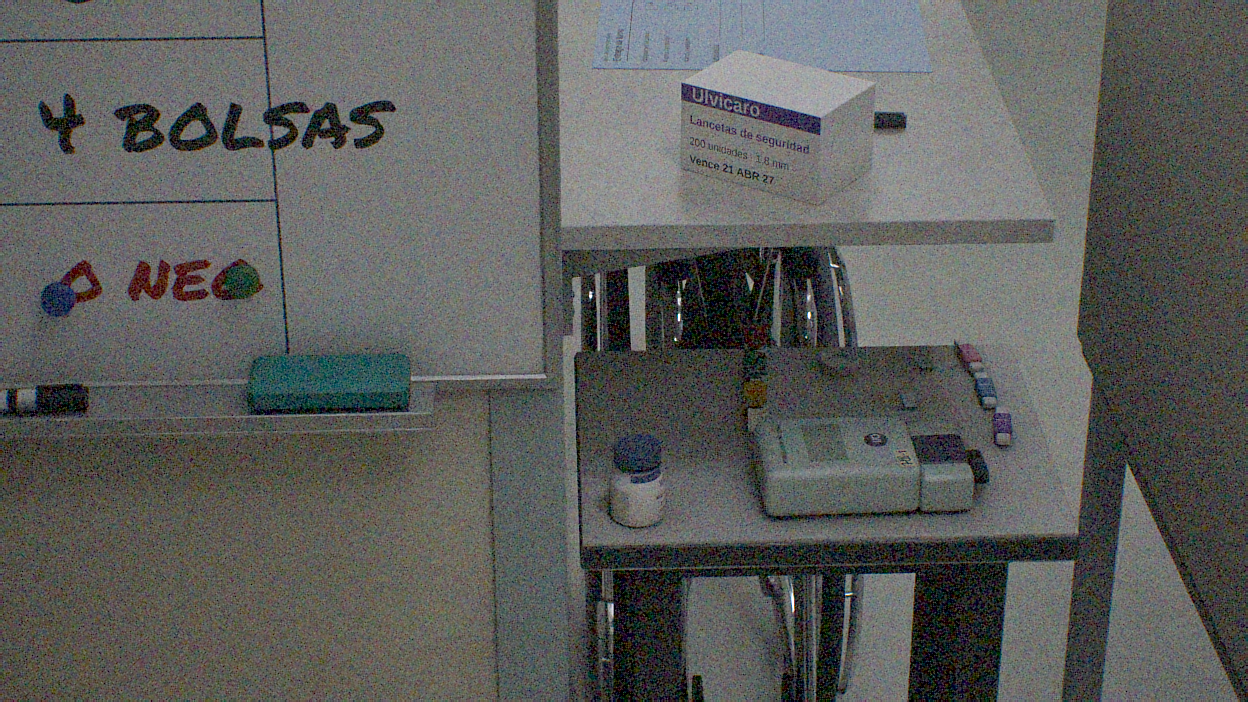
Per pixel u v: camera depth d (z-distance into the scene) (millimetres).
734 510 1913
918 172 1862
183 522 1862
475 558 1886
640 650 1971
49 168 1709
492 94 1694
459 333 1779
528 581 1891
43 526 1860
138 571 1881
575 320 3932
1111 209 2150
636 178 1853
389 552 1881
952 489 1892
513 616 1906
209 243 1740
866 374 2105
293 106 1693
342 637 1915
